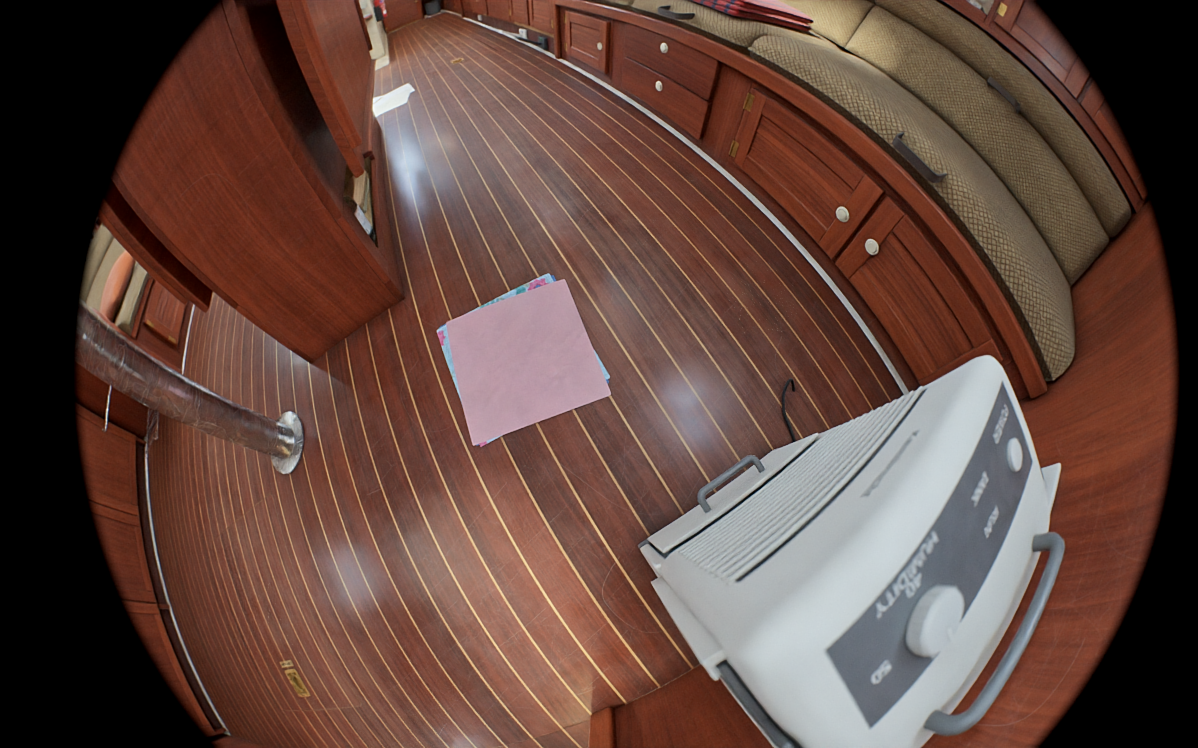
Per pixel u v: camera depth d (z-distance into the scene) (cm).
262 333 58.1
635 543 50.2
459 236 69.3
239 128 14.2
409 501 49.5
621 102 94.2
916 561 10.3
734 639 11.8
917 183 38.4
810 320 66.4
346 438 52.0
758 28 47.8
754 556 18.6
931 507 11.4
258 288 34.4
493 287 64.7
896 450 17.1
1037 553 9.5
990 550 10.1
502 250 68.0
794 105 50.1
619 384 59.2
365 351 58.4
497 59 114.2
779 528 20.3
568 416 56.8
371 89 49.0
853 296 67.1
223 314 59.3
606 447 55.4
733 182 80.5
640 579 48.2
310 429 51.6
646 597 47.2
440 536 48.1
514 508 51.0
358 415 53.8
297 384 54.5
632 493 53.0
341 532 45.6
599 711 38.4
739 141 69.6
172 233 13.0
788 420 57.9
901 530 11.2
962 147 37.5
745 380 60.7
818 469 25.7
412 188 75.7
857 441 24.3
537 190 75.1
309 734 21.7
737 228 74.0
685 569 24.9
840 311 68.0
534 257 67.6
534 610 45.3
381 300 58.9
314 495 47.1
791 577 13.2
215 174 15.2
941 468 12.3
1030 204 33.1
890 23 37.7
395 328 60.6
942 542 10.5
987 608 8.8
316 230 36.8
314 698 28.4
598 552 49.4
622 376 59.7
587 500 52.2
